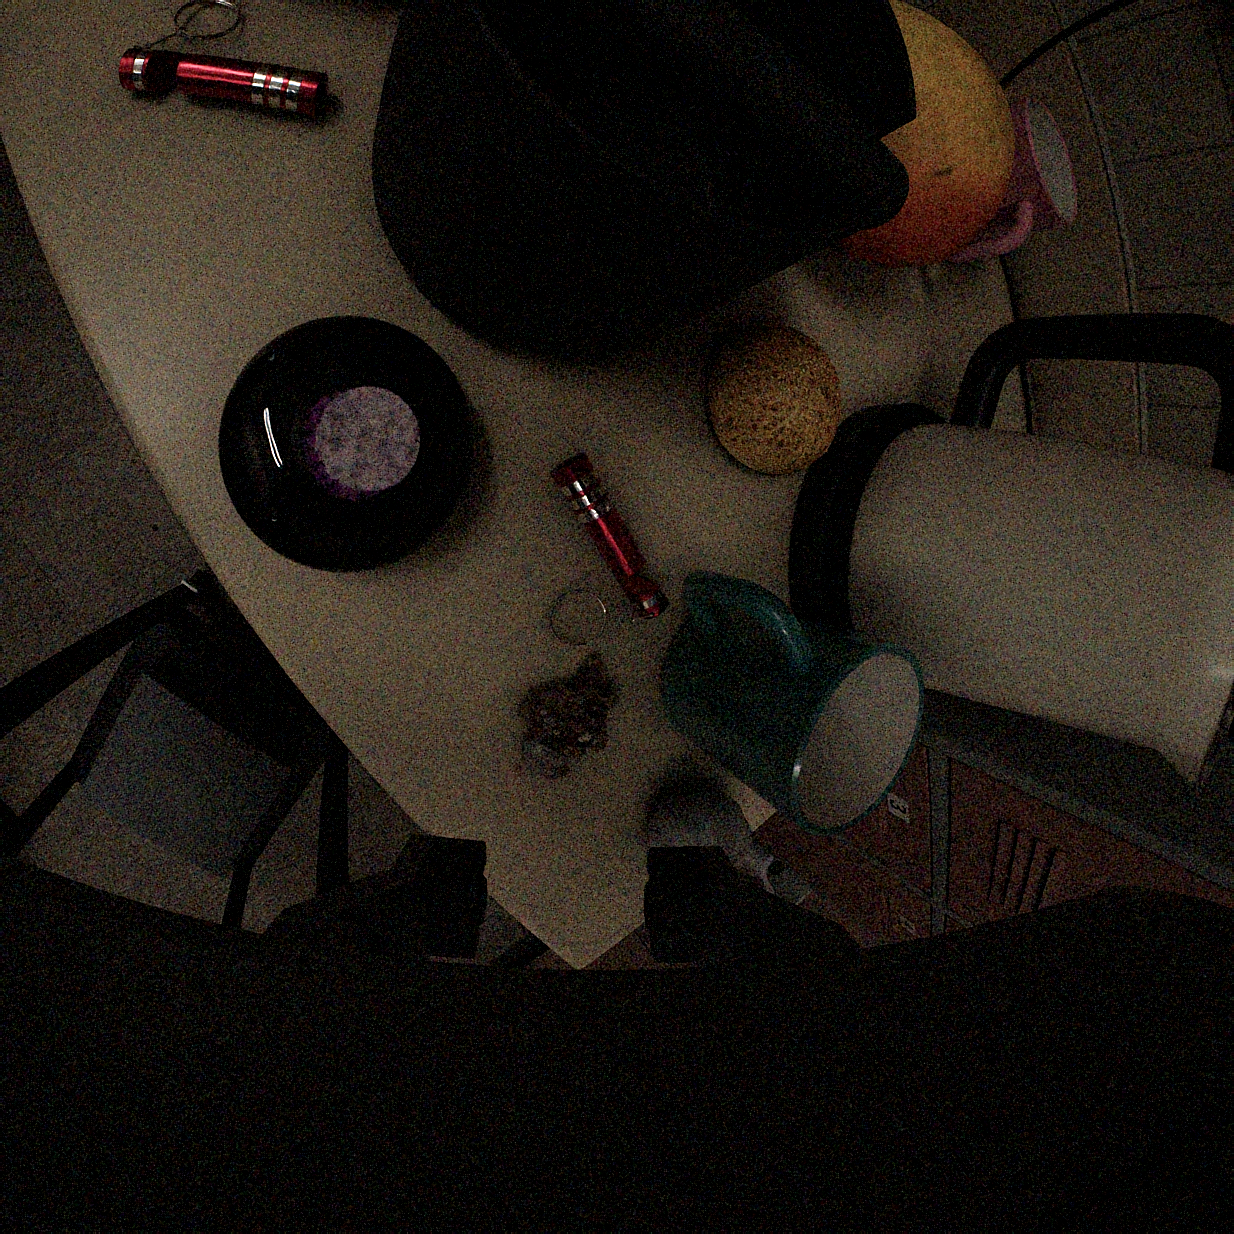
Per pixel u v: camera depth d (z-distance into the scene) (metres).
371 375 0.124
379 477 0.132
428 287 0.144
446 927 0.079
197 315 0.122
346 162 0.128
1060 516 0.164
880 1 0.080
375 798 1.084
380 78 0.120
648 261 0.104
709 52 0.080
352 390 0.122
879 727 0.220
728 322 0.218
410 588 0.184
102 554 0.693
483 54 0.059
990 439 0.206
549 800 0.237
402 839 1.139
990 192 0.148
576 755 0.224
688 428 0.223
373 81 0.120
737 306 0.218
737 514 0.247
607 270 0.110
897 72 0.093
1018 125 0.166
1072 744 0.286
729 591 0.176
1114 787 0.246
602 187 0.081
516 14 0.111
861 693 0.229
